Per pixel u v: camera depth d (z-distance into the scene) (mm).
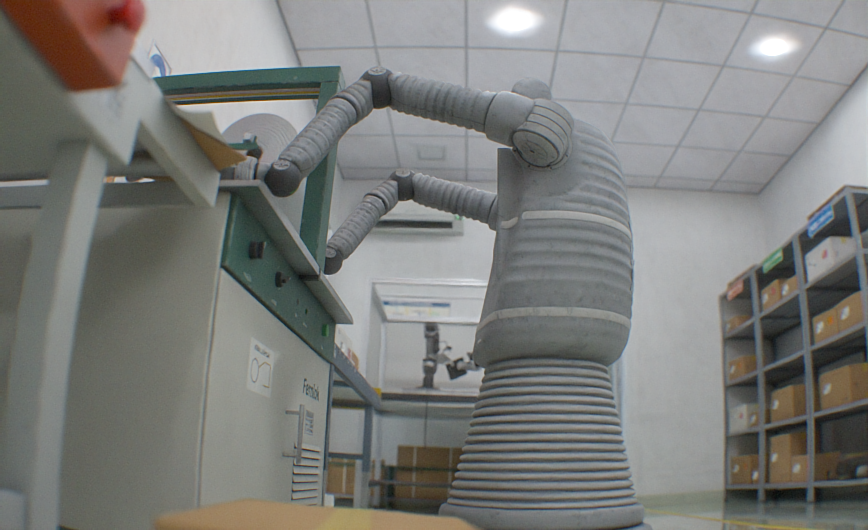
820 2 3249
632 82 4404
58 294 576
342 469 5053
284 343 1421
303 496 1564
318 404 1775
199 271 1023
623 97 4601
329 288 1633
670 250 5815
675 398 5357
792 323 4972
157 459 921
